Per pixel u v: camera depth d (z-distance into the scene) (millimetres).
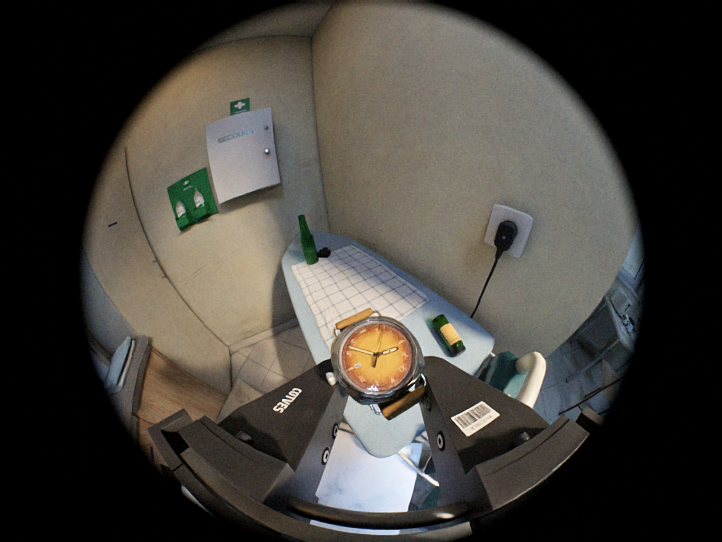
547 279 156
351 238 779
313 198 932
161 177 258
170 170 284
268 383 887
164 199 335
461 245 324
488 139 154
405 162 353
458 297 383
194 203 488
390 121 307
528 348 205
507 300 250
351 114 404
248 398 218
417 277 511
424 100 195
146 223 288
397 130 310
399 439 149
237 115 318
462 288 362
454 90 130
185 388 320
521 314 221
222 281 811
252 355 1076
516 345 237
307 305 413
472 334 291
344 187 697
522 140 101
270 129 461
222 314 896
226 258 772
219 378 674
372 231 646
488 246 262
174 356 367
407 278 482
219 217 636
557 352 623
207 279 732
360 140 449
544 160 87
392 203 475
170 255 490
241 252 822
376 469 122
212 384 566
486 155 177
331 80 348
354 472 118
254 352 1104
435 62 96
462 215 291
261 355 1088
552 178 90
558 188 88
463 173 240
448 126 202
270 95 390
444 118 195
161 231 393
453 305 375
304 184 849
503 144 136
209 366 640
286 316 1277
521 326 223
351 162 559
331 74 320
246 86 267
